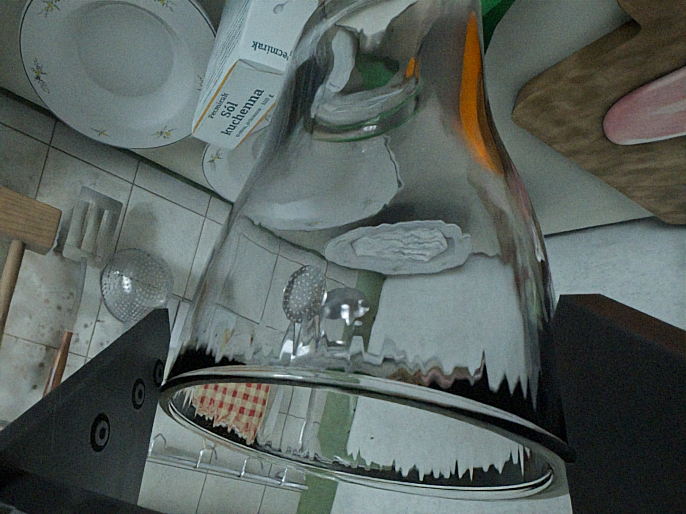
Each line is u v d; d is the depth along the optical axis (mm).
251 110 262
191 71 367
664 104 285
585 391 59
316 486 773
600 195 416
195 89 385
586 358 59
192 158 551
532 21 278
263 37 225
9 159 537
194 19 310
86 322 590
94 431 75
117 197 589
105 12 353
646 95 283
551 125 335
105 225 532
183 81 391
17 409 569
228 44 253
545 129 340
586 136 336
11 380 563
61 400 65
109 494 83
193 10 302
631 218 436
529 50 297
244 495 711
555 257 513
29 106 545
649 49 262
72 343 587
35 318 566
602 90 296
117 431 85
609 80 287
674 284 419
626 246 457
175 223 622
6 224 457
